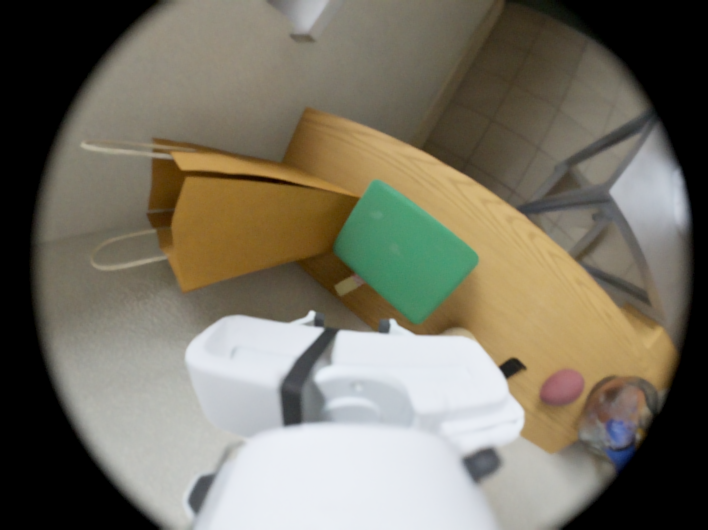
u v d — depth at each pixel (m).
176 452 0.089
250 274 0.325
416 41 0.448
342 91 0.434
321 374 0.084
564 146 0.688
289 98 0.347
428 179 0.274
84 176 0.120
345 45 0.327
